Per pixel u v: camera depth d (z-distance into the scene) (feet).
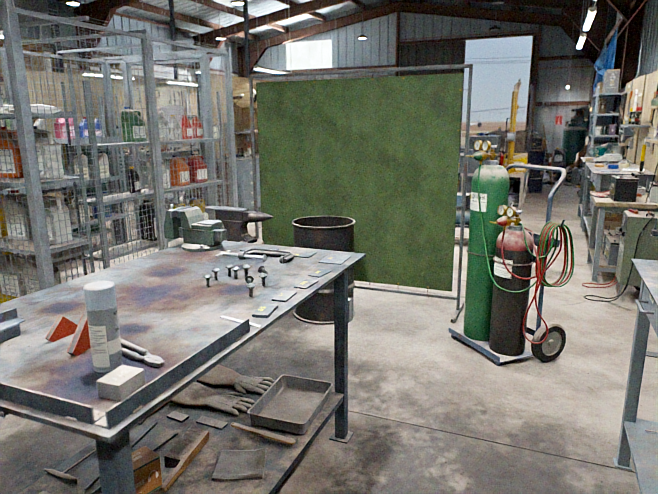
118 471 3.564
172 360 4.216
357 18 59.324
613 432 8.154
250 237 13.442
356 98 13.069
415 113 12.597
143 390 3.534
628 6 28.760
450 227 12.866
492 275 10.916
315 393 7.834
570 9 43.407
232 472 6.064
